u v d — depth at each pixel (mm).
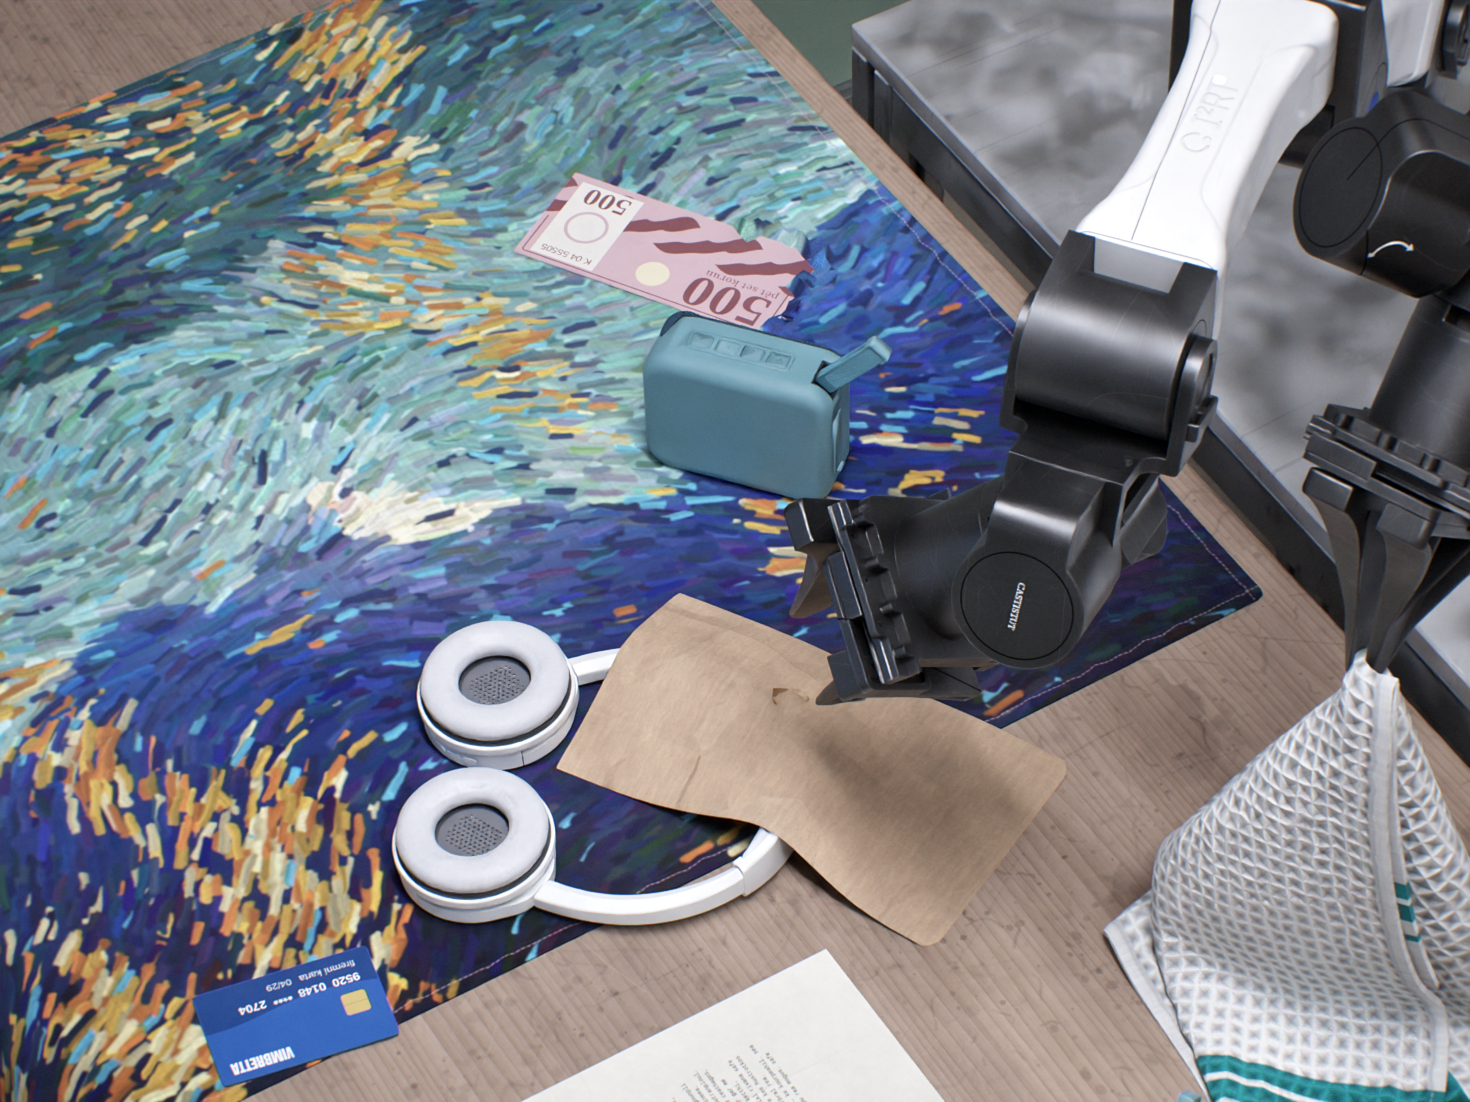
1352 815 1682
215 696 1985
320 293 2173
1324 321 2112
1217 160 1719
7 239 2209
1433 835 1711
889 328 2143
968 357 2128
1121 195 1703
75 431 2109
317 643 2006
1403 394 1578
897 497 1759
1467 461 1573
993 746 1949
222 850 1920
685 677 1960
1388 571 1597
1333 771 1673
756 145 2243
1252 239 2155
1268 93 1747
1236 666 1983
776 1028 1845
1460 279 1567
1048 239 2166
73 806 1939
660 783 1932
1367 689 1635
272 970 1872
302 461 2090
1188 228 1689
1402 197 1519
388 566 2040
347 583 2033
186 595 2030
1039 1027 1841
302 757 1958
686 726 1945
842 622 1726
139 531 2060
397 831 1890
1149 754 1947
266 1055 1838
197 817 1934
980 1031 1841
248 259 2192
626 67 2290
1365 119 1538
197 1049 1841
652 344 2140
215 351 2146
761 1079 1826
